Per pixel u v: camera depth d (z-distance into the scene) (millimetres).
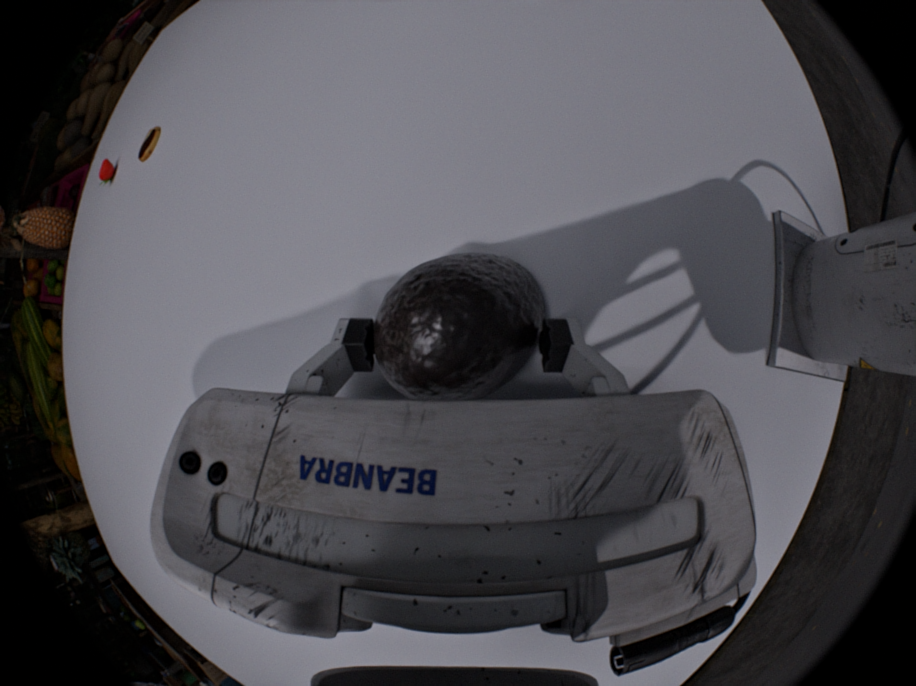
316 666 239
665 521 72
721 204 171
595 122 184
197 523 63
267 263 222
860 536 622
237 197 228
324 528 73
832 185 144
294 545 68
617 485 79
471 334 119
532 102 190
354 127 210
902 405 590
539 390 194
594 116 183
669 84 172
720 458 81
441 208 201
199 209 237
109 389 284
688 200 175
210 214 234
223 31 247
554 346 129
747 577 59
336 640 228
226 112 234
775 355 159
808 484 156
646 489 77
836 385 152
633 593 57
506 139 193
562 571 66
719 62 160
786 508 160
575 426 93
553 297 192
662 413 94
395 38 204
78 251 321
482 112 195
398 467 84
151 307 253
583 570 66
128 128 289
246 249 226
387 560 68
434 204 201
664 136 176
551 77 187
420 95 201
